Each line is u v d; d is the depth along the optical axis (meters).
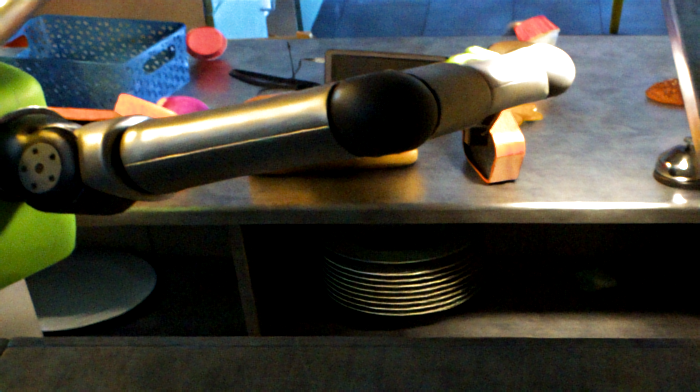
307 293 2.113
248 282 1.937
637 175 1.854
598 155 1.909
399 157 1.861
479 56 1.602
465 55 1.611
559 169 1.875
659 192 1.811
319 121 1.201
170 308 2.089
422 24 4.879
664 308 2.048
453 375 0.746
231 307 2.086
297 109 1.212
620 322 2.019
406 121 1.182
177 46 2.117
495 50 2.138
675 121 2.001
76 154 1.331
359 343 0.775
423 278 1.939
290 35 4.504
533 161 1.898
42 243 1.529
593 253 2.187
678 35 1.039
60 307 2.093
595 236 2.162
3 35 1.939
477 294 2.096
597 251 2.184
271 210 1.814
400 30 4.833
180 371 0.757
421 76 1.223
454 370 0.750
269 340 0.780
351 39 2.323
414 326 2.026
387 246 2.020
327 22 4.930
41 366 0.765
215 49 2.229
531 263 2.170
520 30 2.214
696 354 0.756
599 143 1.942
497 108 1.330
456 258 1.964
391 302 1.971
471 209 1.799
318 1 4.782
